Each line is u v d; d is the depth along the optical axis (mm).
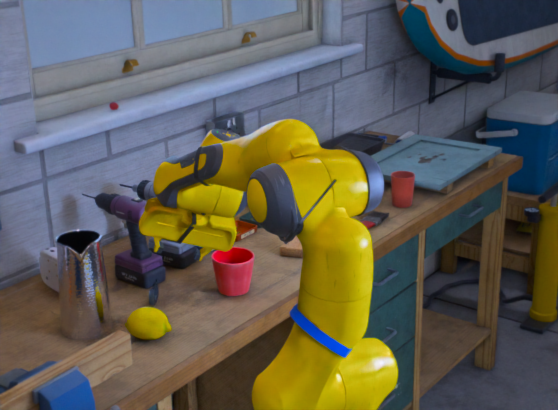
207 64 2943
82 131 2398
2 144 2263
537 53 4212
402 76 3814
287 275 2391
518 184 4165
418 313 2981
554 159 4177
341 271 1337
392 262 2759
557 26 4360
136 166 2649
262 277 2382
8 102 2257
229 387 2874
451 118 4272
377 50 3608
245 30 3099
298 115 3260
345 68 3447
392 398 2857
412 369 3030
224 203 1727
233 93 2939
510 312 4075
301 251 2484
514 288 4300
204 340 2073
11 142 2283
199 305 2237
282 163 1377
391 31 3665
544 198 3686
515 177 4161
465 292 4264
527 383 3533
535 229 4123
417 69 3906
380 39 3609
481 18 3755
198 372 2011
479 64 3757
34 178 2362
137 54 2717
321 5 3383
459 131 4379
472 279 4346
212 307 2226
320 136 3404
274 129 1441
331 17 3382
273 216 1342
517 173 4149
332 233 1336
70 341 2083
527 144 4076
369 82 3609
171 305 2240
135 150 2638
